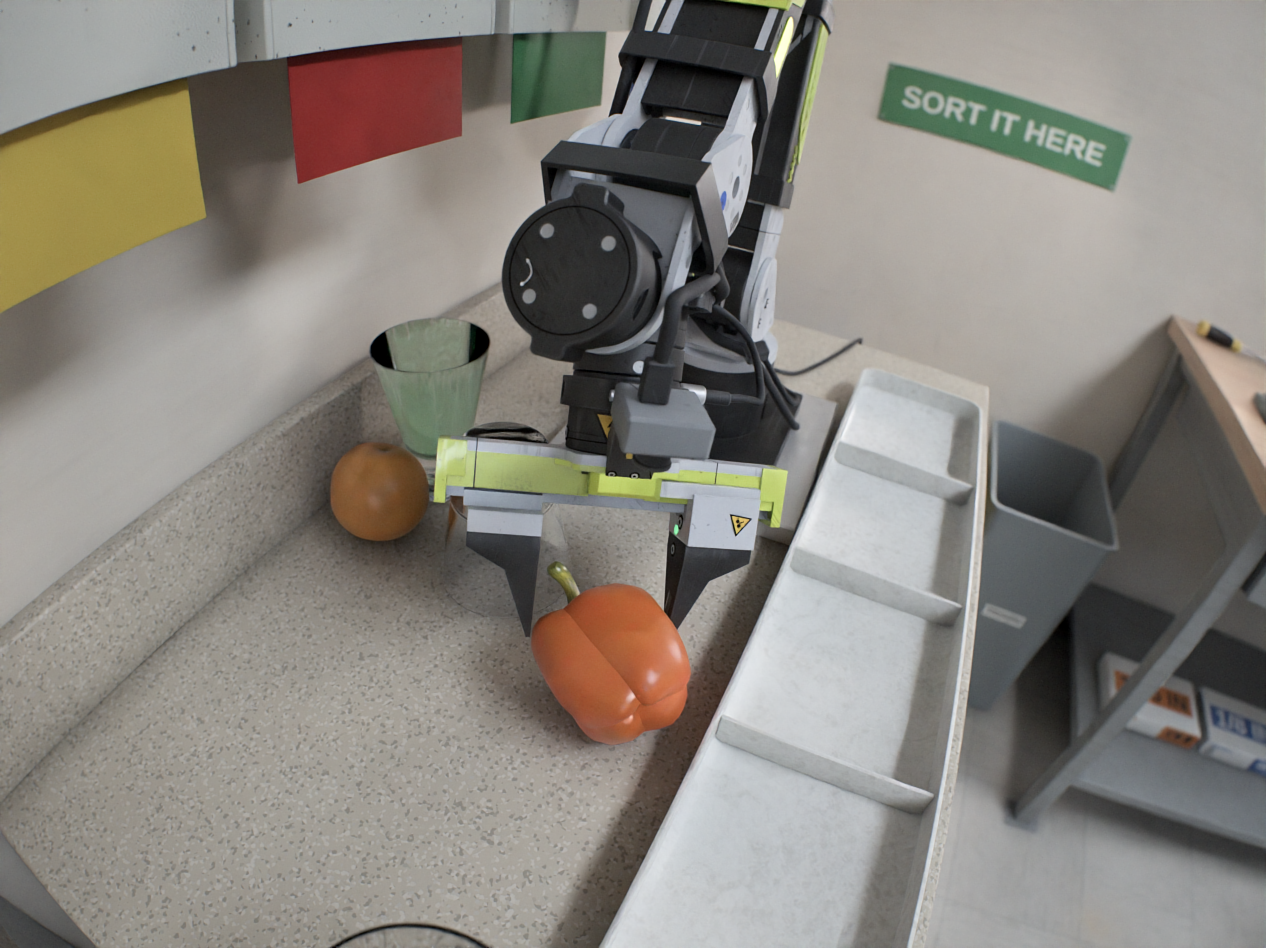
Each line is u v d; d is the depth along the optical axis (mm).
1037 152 1148
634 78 341
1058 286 1279
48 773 304
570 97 460
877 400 697
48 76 149
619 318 271
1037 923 1105
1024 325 1358
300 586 440
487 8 330
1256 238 1016
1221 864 1170
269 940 268
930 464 616
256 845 303
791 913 305
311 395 474
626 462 331
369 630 419
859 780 351
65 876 263
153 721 345
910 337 1491
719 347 523
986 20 1047
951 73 1137
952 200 1282
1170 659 926
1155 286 1178
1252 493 798
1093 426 1403
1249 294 1081
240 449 418
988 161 1205
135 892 269
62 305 279
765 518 391
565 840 331
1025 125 1129
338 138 292
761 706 400
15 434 275
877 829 342
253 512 434
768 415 595
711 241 294
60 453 305
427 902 297
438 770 353
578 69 453
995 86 1114
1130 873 1176
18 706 288
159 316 340
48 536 311
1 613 289
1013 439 1442
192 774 326
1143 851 1214
